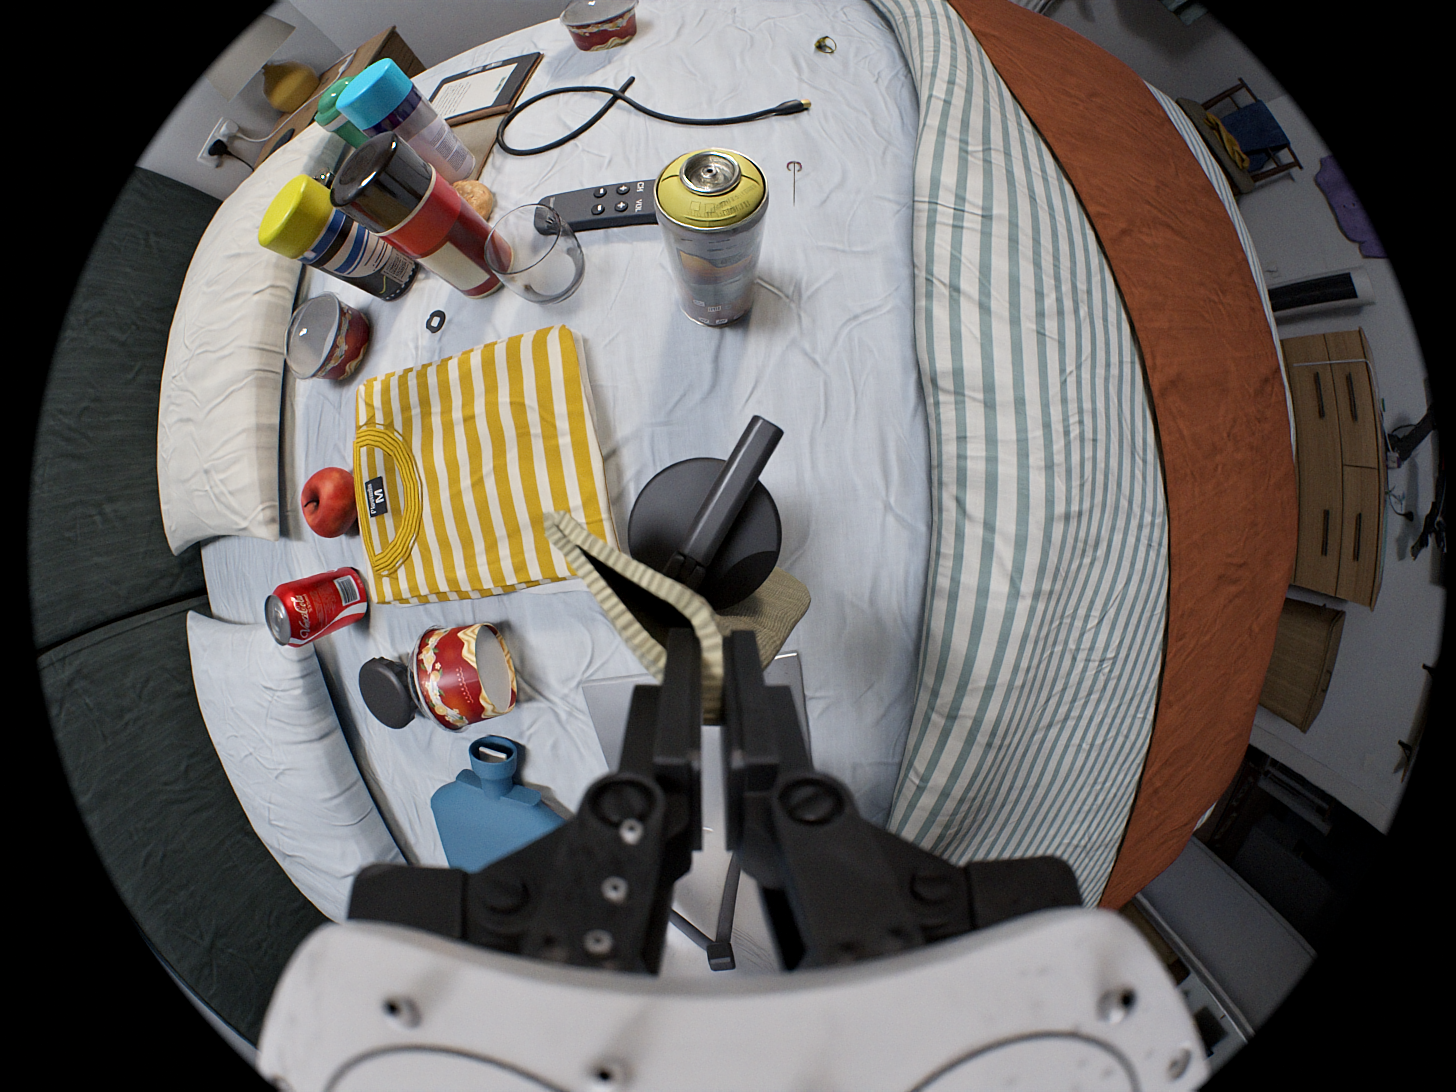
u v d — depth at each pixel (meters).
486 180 0.313
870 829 0.055
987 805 0.328
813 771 0.060
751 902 0.192
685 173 0.173
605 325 0.342
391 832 0.417
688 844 0.058
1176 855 0.392
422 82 0.266
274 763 0.275
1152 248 0.261
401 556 0.323
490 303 0.335
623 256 0.334
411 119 0.183
